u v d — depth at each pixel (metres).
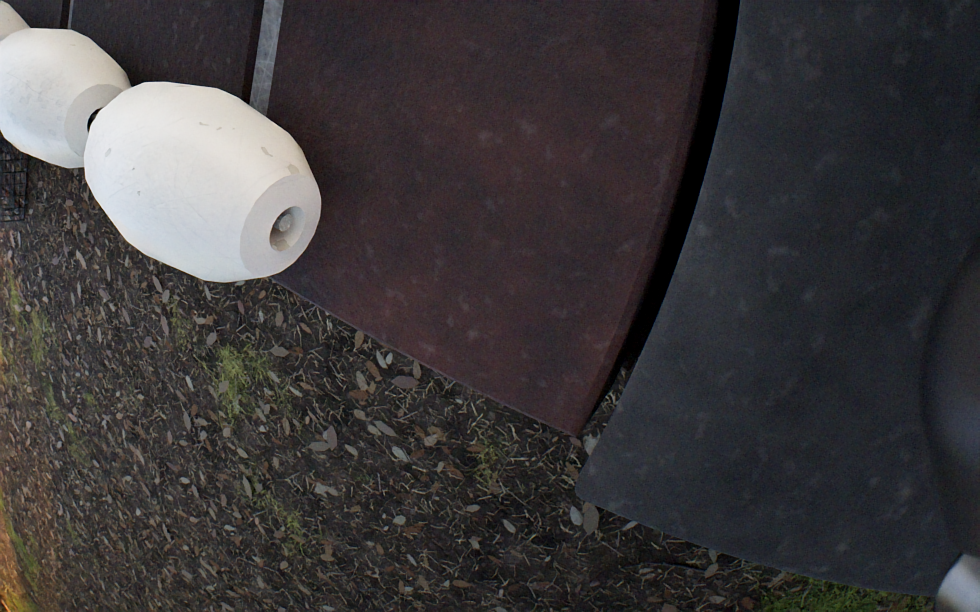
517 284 0.217
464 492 0.669
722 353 0.146
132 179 0.266
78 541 1.524
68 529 1.573
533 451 0.610
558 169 0.211
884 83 0.116
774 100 0.148
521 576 0.562
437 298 0.243
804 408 0.114
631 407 0.167
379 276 0.267
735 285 0.148
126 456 1.306
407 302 0.254
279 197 0.249
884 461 0.078
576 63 0.209
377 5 0.280
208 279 0.261
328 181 0.294
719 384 0.143
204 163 0.251
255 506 0.967
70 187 1.518
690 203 0.226
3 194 1.857
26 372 1.750
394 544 0.731
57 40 0.393
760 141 0.150
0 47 0.414
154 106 0.285
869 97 0.120
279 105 0.322
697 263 0.161
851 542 0.072
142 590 1.248
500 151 0.230
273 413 0.960
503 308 0.219
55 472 1.620
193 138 0.263
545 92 0.218
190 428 1.126
